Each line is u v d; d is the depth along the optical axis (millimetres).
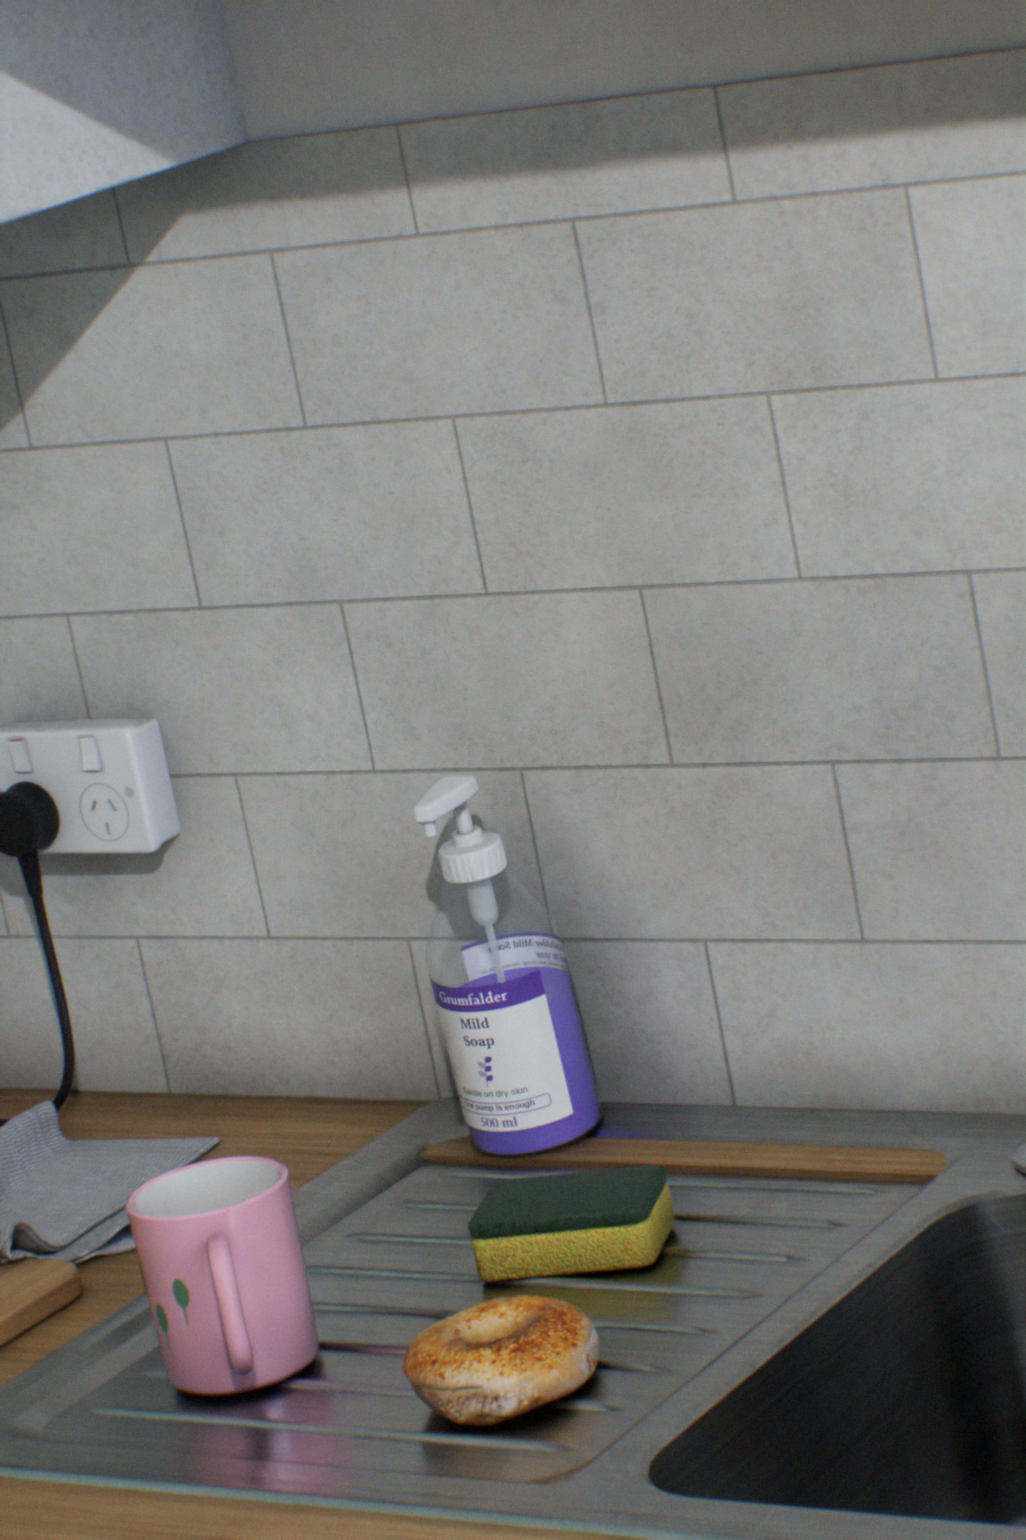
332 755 2540
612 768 2436
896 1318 2210
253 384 2489
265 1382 2196
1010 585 2266
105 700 2619
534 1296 2162
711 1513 1946
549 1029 2436
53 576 2612
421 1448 2094
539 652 2439
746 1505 1947
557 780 2459
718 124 2276
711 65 2277
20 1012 2734
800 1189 2335
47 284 2546
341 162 2410
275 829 2579
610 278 2340
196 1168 2245
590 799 2451
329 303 2443
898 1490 2198
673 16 2280
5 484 2610
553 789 2462
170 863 2631
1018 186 2195
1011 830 2311
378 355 2436
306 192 2429
